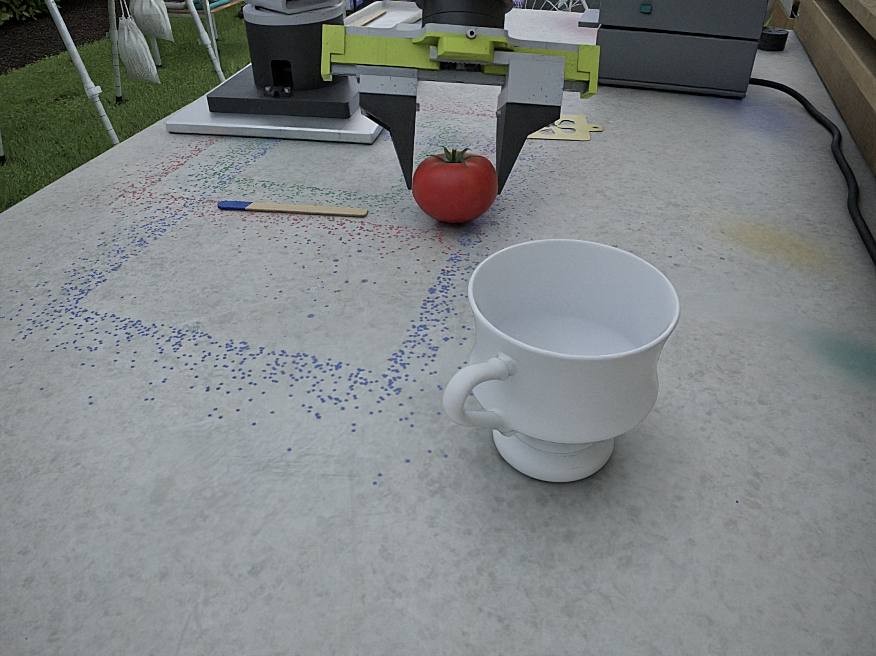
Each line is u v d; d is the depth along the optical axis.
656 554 0.252
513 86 0.431
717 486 0.278
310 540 0.259
